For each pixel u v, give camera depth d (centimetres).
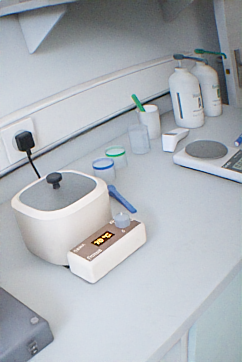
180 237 70.8
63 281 69.9
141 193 85.1
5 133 84.4
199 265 64.1
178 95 101.3
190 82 97.2
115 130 109.9
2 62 82.4
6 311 61.0
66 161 103.6
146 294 62.5
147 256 69.2
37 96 91.9
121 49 100.8
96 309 62.9
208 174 85.0
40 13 72.6
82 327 60.9
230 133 99.6
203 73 102.2
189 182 84.1
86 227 68.6
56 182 69.2
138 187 87.3
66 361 56.8
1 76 83.9
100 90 96.3
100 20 92.2
